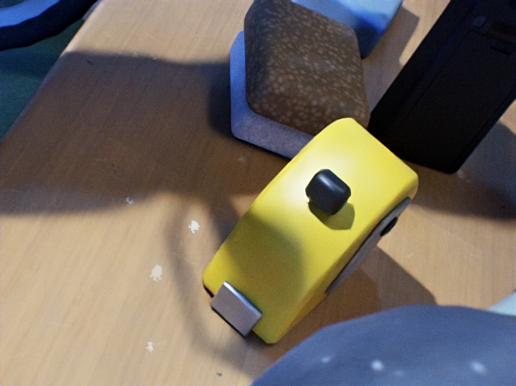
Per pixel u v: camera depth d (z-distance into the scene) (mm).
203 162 406
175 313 344
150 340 331
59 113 387
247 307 345
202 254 370
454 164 479
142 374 320
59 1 1580
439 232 448
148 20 457
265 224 336
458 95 452
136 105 411
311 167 338
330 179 325
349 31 458
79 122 388
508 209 488
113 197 369
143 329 333
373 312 391
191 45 459
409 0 595
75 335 319
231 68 453
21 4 1610
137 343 328
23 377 299
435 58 438
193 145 410
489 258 452
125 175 380
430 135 466
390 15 518
